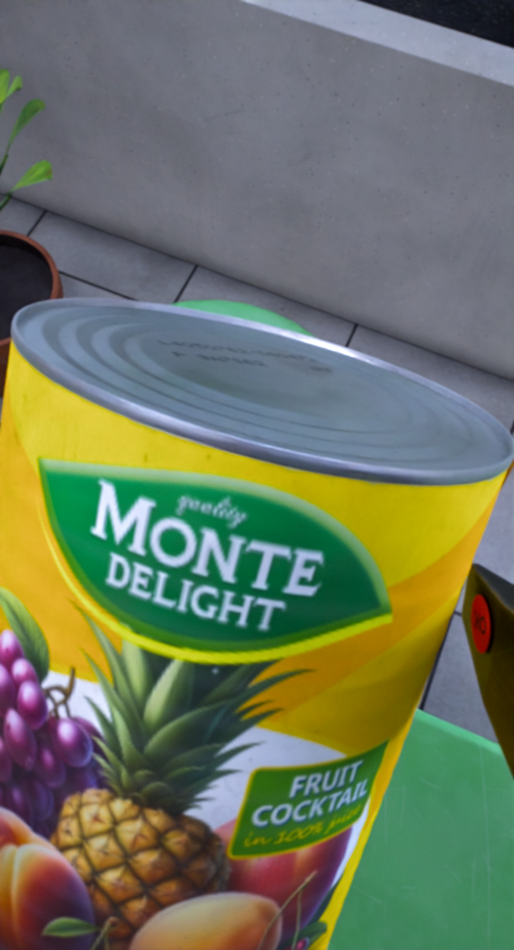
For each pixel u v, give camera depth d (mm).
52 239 1388
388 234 1128
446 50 886
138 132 1156
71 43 1065
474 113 913
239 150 1107
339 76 943
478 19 1012
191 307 786
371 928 298
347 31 894
